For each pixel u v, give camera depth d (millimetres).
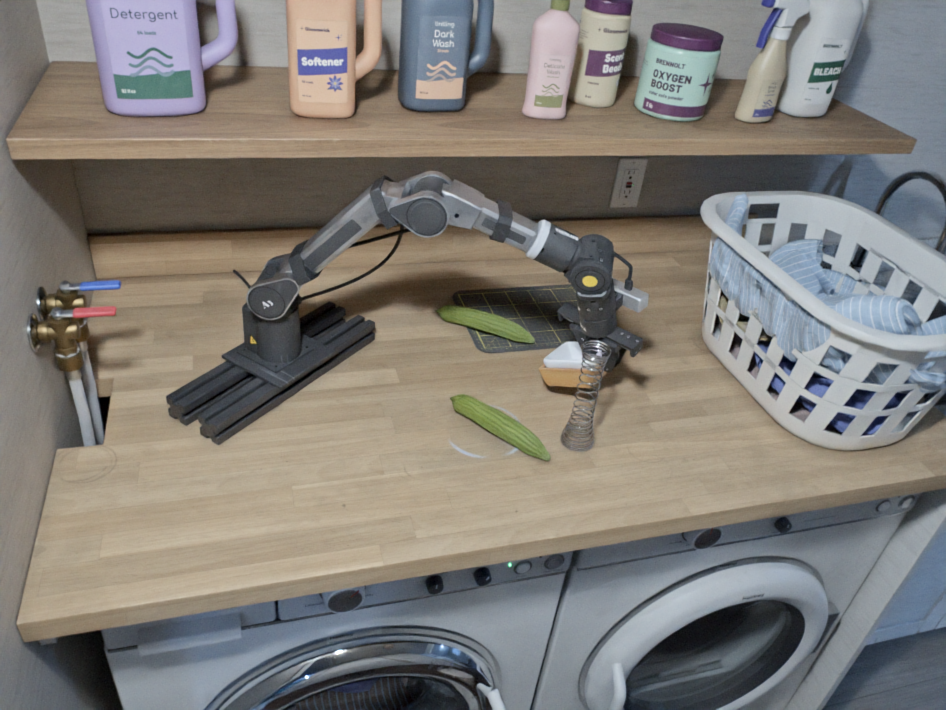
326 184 1469
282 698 1118
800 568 1400
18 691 834
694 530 1210
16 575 859
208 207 1430
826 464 1206
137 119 1040
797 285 1139
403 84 1178
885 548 1478
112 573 906
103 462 1051
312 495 1041
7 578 830
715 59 1242
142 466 1053
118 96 1022
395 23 1331
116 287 1059
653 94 1275
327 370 1267
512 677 1363
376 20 1078
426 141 1096
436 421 1195
